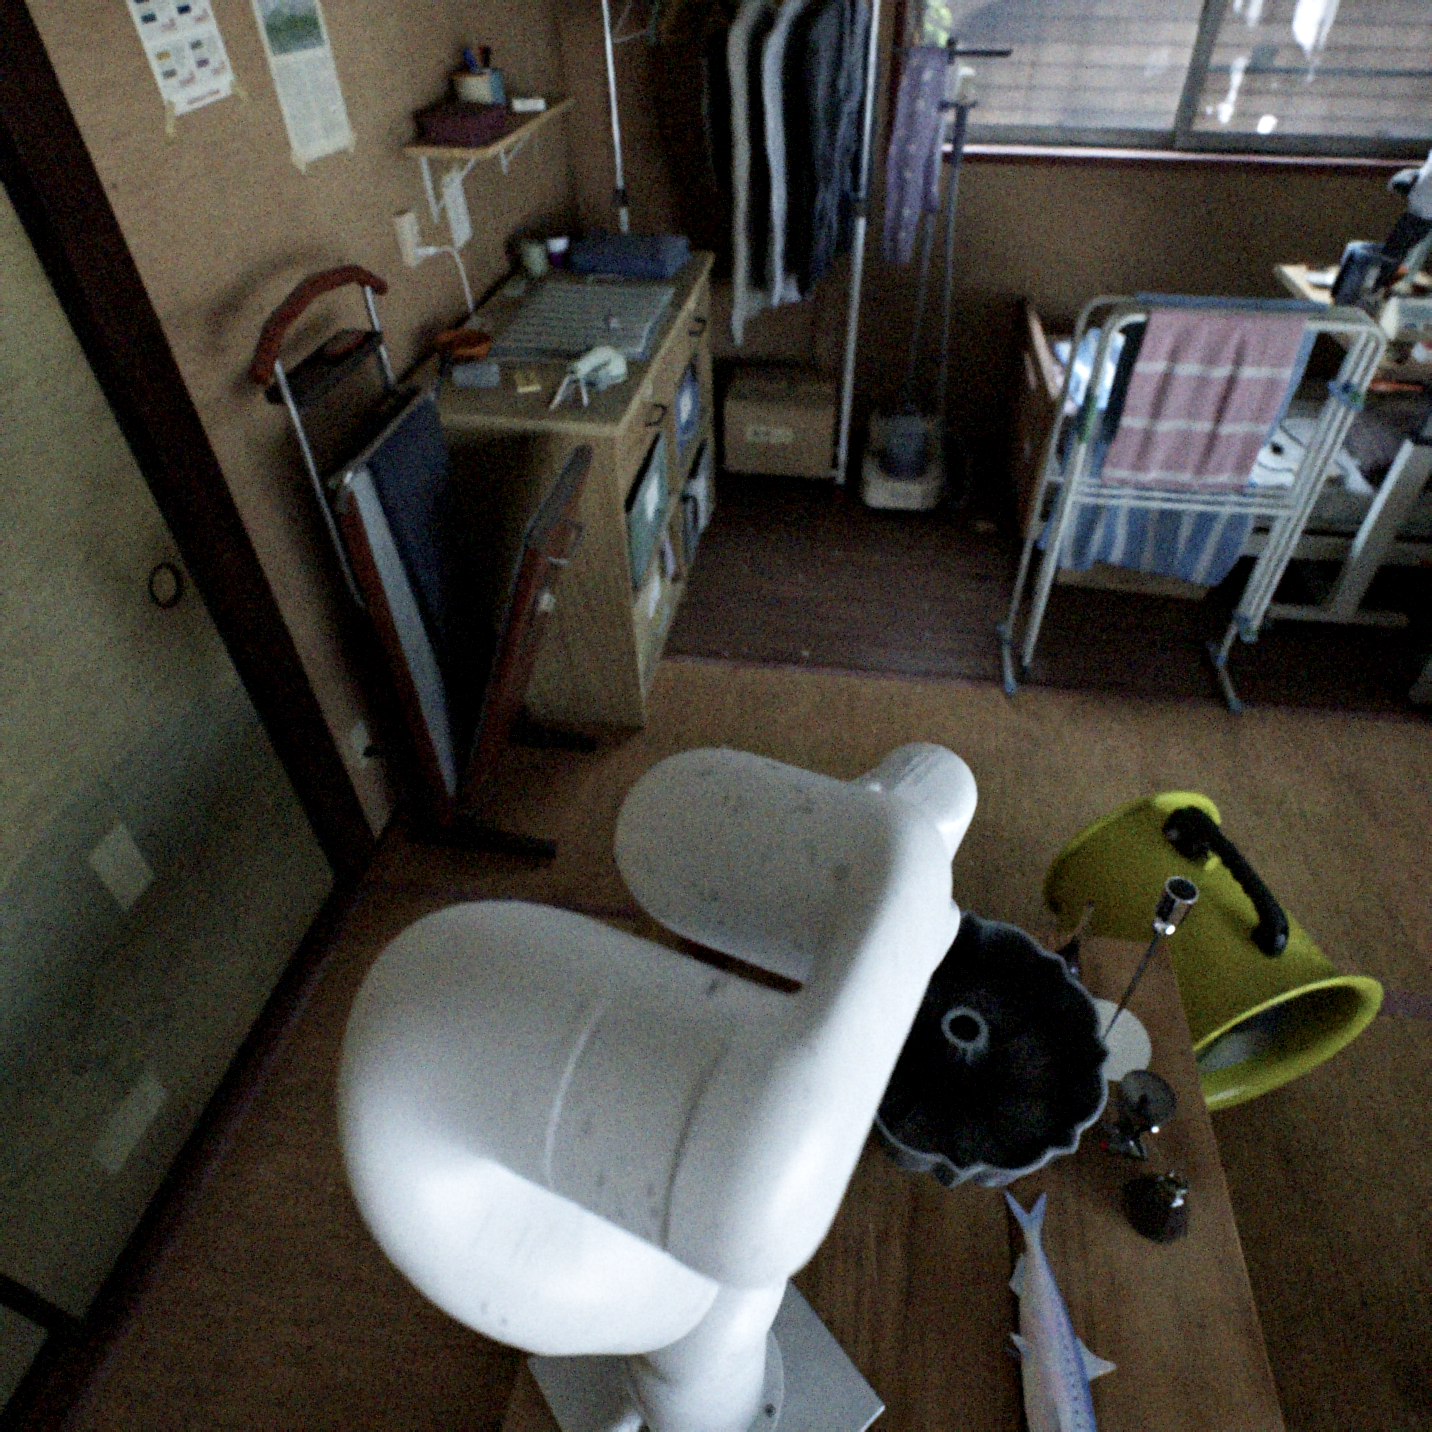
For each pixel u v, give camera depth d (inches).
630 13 105.47
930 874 13.62
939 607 106.65
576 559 78.64
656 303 88.83
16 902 45.50
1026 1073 35.51
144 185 48.95
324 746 70.00
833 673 97.58
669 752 88.71
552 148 107.97
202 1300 54.28
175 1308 53.97
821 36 90.21
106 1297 53.82
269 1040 66.45
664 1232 10.33
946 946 21.82
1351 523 98.32
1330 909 75.24
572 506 67.24
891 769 25.33
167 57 49.69
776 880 13.73
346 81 66.19
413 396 64.31
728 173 106.98
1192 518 98.43
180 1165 59.22
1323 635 102.89
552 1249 12.64
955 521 121.11
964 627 103.78
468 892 76.23
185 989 58.27
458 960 11.73
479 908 12.60
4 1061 45.63
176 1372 51.66
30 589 44.75
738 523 120.54
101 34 45.52
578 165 116.59
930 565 113.25
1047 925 74.03
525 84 98.42
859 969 11.61
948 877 14.53
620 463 72.95
